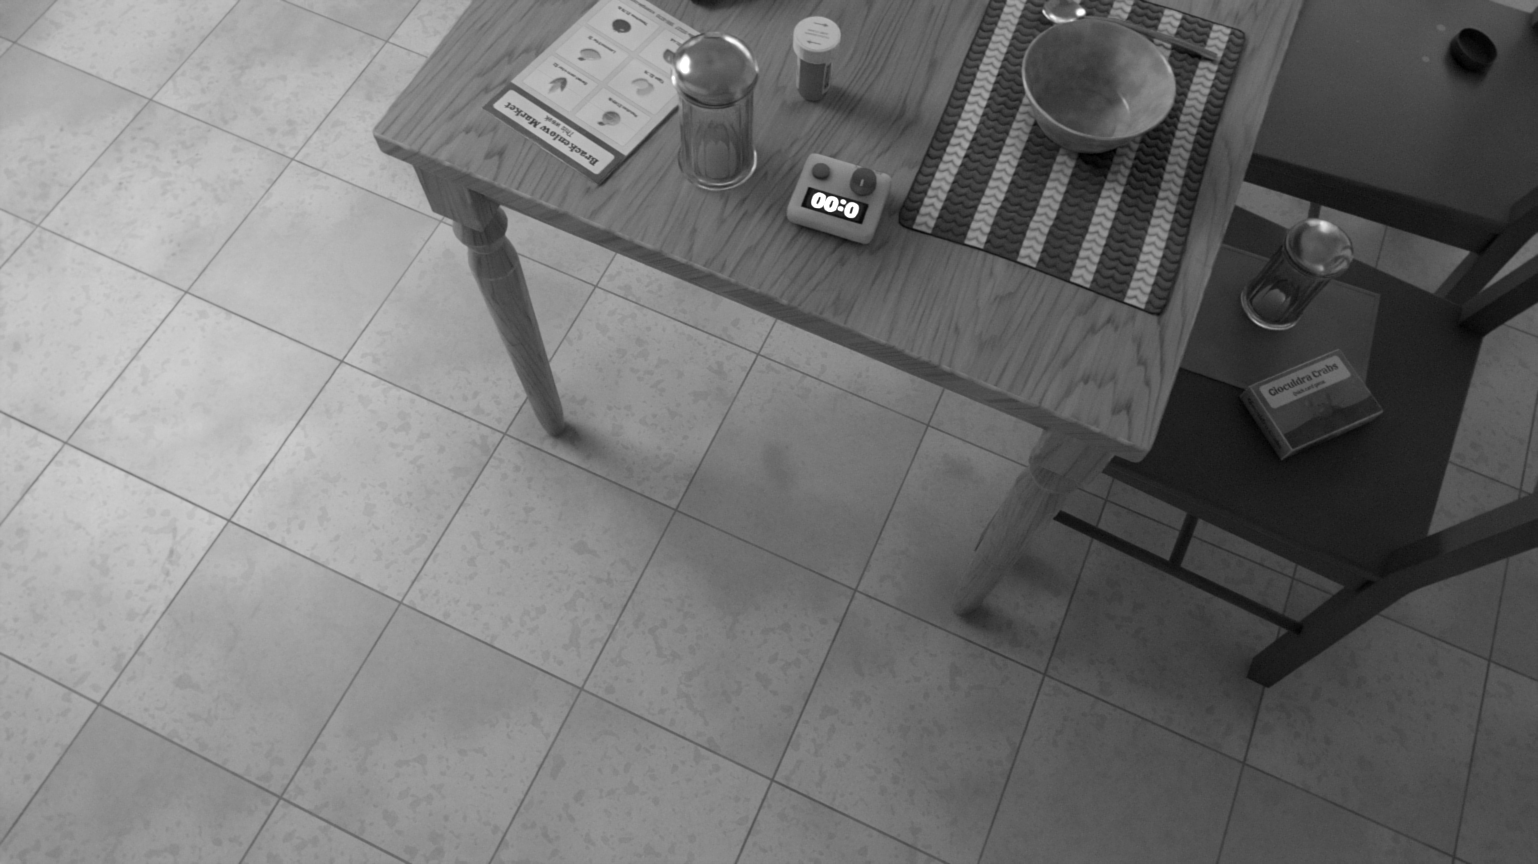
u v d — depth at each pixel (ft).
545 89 3.636
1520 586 5.659
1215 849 5.082
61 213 6.265
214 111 6.596
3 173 6.362
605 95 3.634
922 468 5.810
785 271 3.392
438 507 5.626
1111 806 5.143
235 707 5.186
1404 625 5.552
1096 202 3.531
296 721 5.170
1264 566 5.654
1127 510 5.754
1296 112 4.967
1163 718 5.319
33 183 6.341
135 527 5.526
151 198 6.328
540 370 5.118
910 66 3.744
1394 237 6.525
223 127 6.550
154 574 5.432
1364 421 4.261
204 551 5.488
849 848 5.027
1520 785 5.249
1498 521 3.561
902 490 5.755
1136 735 5.281
